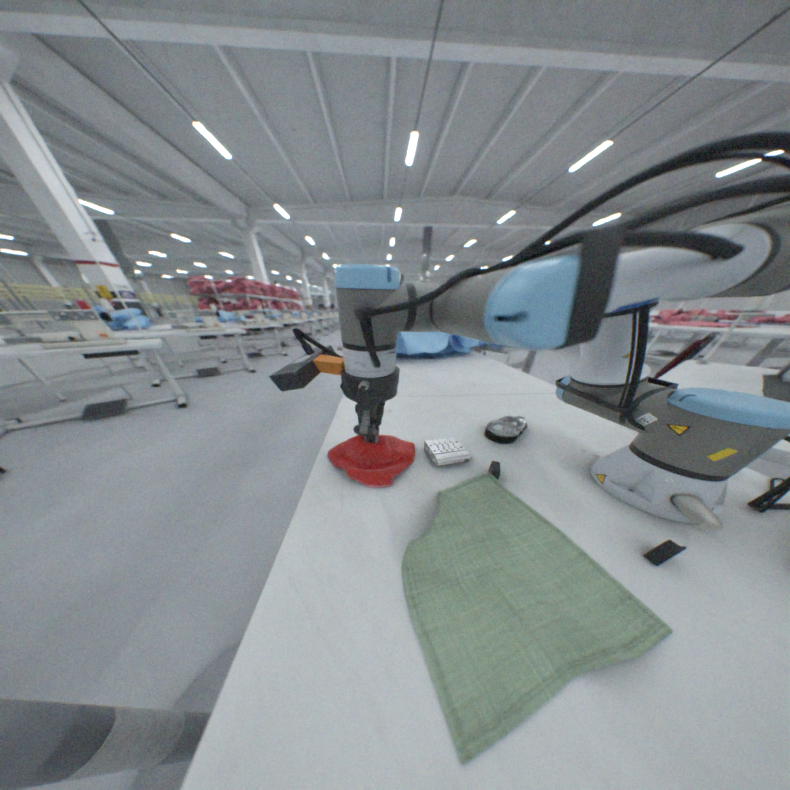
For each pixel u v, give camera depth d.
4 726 0.187
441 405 0.629
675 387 0.307
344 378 0.261
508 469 0.376
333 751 0.136
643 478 0.300
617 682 0.161
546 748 0.137
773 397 0.687
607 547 0.253
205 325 2.780
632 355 0.248
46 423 1.746
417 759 0.133
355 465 0.379
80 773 0.238
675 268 0.141
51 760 0.213
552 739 0.140
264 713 0.149
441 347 1.119
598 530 0.272
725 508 0.302
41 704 0.214
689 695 0.156
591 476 0.360
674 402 0.268
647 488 0.294
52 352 1.458
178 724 0.339
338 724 0.145
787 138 0.115
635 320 0.228
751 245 0.142
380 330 0.218
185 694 0.511
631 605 0.202
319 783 0.127
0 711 0.188
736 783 0.127
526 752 0.136
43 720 0.209
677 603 0.204
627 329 0.271
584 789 0.125
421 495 0.323
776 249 0.142
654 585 0.218
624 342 0.282
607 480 0.330
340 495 0.323
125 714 0.277
